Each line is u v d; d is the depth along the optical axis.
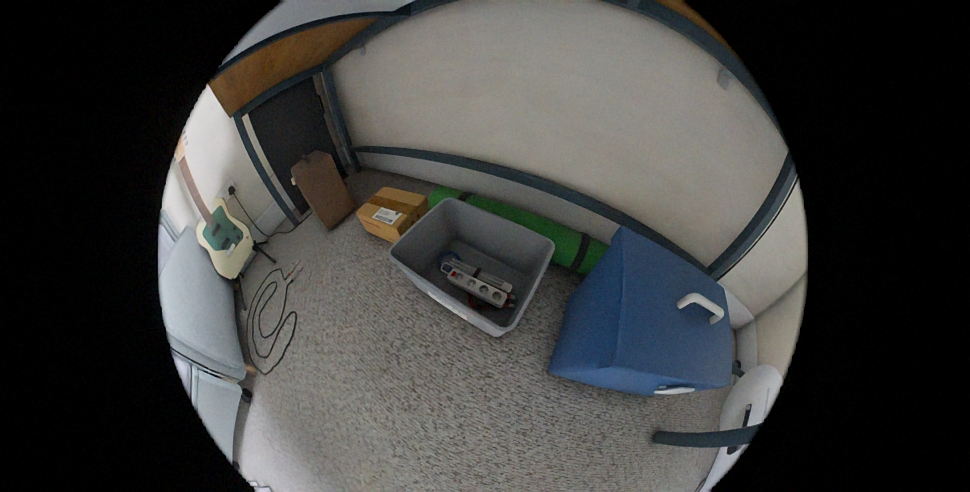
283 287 0.476
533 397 0.339
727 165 0.134
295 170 0.448
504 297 0.442
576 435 0.268
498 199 0.692
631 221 0.398
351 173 0.944
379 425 0.280
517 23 0.196
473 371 0.380
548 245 0.399
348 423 0.264
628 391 0.282
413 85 0.452
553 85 0.311
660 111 0.203
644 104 0.219
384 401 0.321
